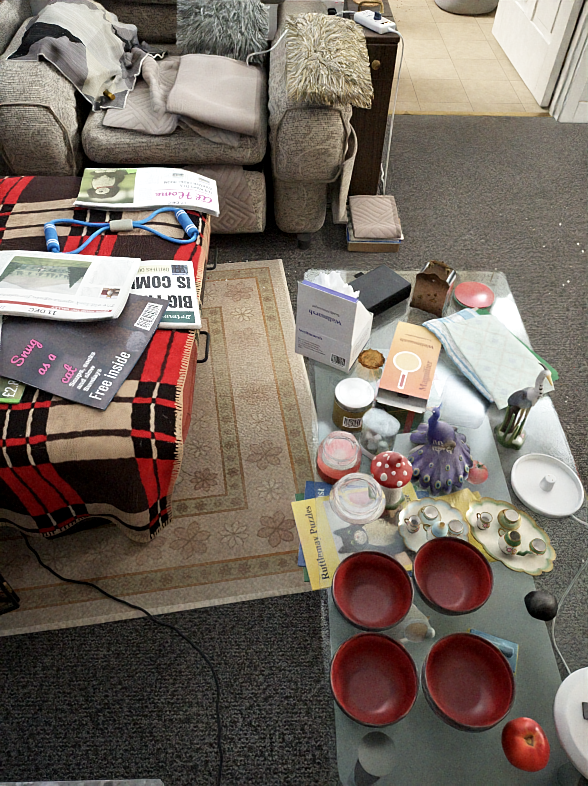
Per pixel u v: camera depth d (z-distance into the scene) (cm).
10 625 136.9
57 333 124.2
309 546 133.5
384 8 216.9
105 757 121.8
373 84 212.9
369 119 222.1
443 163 266.8
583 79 278.0
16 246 146.4
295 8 229.5
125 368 121.5
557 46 282.5
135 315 129.0
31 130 186.4
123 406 116.7
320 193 211.2
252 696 129.6
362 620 99.0
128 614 139.2
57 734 124.2
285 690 130.5
